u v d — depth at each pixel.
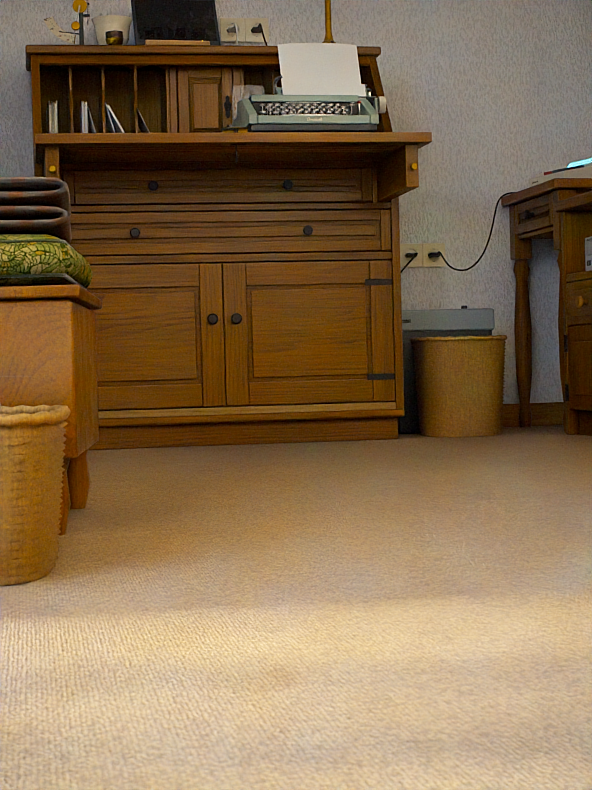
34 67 4.143
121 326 3.997
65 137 3.607
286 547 1.788
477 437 4.118
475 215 4.659
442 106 4.636
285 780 0.790
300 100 3.852
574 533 1.847
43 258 1.951
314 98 3.858
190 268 4.023
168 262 4.015
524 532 1.872
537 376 4.699
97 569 1.638
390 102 4.609
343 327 4.094
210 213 4.029
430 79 4.628
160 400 4.016
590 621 1.235
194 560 1.692
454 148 4.644
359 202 4.161
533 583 1.451
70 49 4.174
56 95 4.418
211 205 4.030
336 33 4.579
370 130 3.768
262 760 0.831
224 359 4.060
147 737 0.889
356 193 4.091
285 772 0.805
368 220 4.105
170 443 4.043
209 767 0.819
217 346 4.038
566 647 1.128
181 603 1.388
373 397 4.110
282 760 0.830
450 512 2.140
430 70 4.628
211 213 4.029
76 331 1.996
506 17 4.664
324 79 4.033
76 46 4.176
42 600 1.428
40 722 0.934
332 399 4.091
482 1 4.651
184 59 4.227
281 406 4.073
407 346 4.410
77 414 1.974
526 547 1.725
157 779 0.798
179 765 0.825
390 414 4.109
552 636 1.174
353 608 1.334
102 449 4.016
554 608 1.304
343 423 4.117
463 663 1.080
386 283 4.107
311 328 4.079
